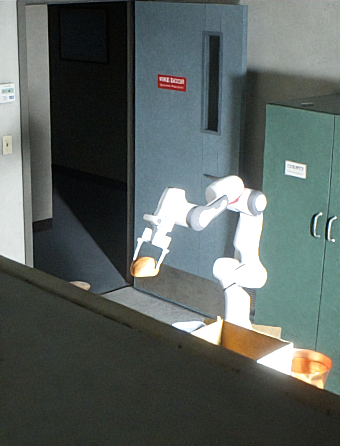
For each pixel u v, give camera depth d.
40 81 7.413
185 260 5.925
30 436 0.532
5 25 5.182
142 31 5.697
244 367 0.608
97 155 9.351
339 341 4.480
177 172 5.777
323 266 4.458
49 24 9.440
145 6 5.612
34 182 7.692
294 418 0.537
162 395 0.575
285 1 4.915
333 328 4.493
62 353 0.642
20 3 5.178
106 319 0.699
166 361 0.623
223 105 5.297
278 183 4.562
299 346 4.716
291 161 4.450
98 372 0.611
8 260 0.845
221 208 3.609
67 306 0.728
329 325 4.510
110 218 8.204
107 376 0.604
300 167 4.412
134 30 5.819
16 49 5.277
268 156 4.570
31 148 7.566
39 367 0.622
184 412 0.552
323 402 0.555
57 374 0.610
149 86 5.782
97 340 0.662
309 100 4.569
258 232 3.850
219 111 5.334
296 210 4.508
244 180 5.550
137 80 5.861
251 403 0.559
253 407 0.554
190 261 5.888
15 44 5.262
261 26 5.110
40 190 7.756
